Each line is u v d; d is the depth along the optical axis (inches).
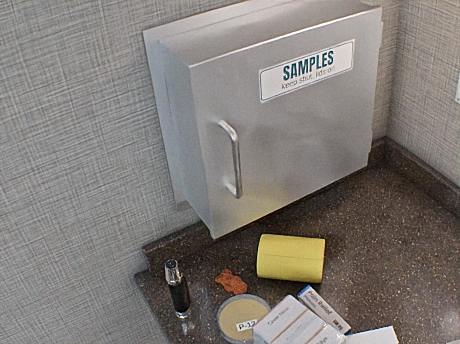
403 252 33.57
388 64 36.75
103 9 23.62
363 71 29.06
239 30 25.97
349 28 26.63
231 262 34.52
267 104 26.51
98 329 35.82
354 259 33.60
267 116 26.98
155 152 29.97
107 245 31.90
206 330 30.18
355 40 27.35
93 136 27.17
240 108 25.70
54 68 23.92
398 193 38.45
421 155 38.05
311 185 32.23
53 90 24.51
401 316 29.41
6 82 22.96
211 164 26.74
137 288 35.56
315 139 30.03
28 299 30.81
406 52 35.35
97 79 25.49
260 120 26.87
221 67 23.73
